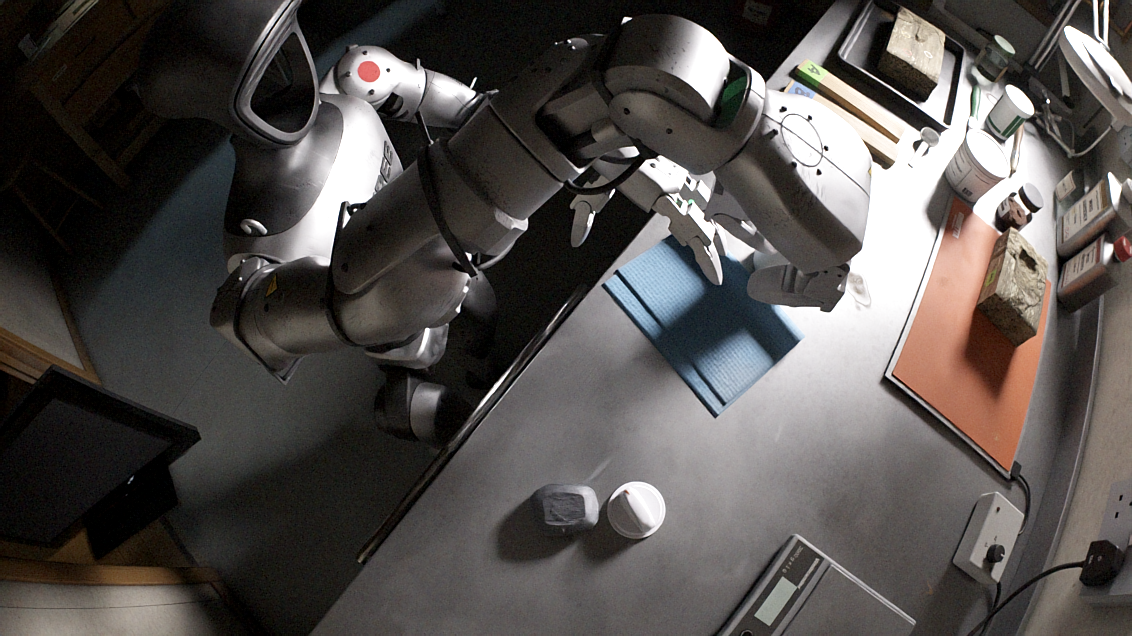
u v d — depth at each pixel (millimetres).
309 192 392
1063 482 474
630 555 504
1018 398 551
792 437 548
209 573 1200
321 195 400
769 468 536
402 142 1823
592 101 218
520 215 257
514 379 620
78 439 931
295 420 1442
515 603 484
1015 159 704
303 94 351
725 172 229
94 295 1599
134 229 1716
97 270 1645
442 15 2099
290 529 1320
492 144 232
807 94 723
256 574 1260
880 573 487
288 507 1344
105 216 1754
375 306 258
